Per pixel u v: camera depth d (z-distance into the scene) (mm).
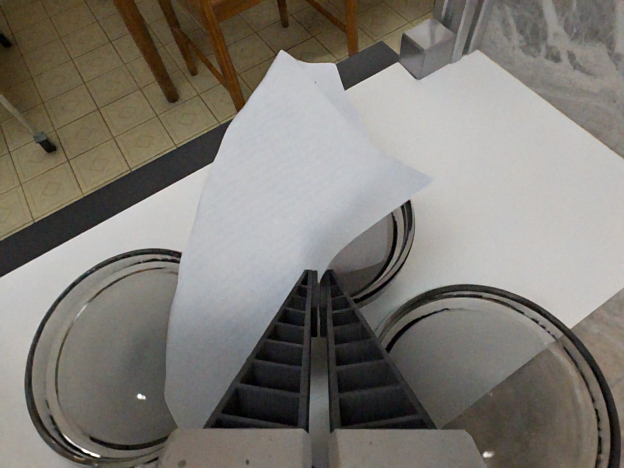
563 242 242
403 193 143
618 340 212
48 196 1176
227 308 173
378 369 96
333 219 176
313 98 210
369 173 181
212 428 76
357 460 65
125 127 1276
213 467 64
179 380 172
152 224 271
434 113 295
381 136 289
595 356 210
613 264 233
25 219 1146
